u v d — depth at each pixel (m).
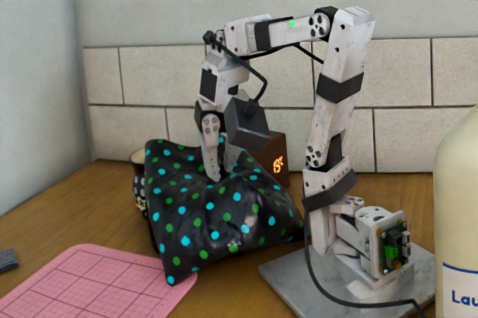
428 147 0.794
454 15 0.776
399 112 0.790
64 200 0.654
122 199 0.680
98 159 0.838
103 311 0.413
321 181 0.481
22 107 0.660
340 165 0.502
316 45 0.783
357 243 0.475
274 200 0.544
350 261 0.493
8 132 0.622
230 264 0.534
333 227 0.509
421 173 0.804
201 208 0.503
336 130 0.489
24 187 0.648
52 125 0.736
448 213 0.367
